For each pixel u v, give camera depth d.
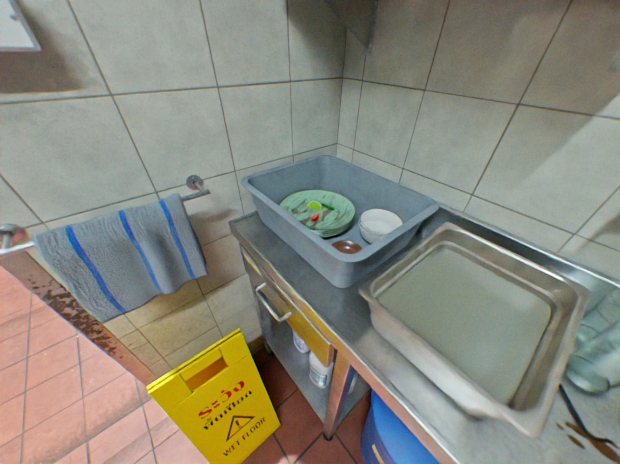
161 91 0.476
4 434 0.982
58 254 0.425
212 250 0.750
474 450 0.324
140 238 0.496
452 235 0.558
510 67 0.449
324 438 0.992
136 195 0.539
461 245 0.556
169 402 0.650
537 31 0.407
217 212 0.694
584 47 0.377
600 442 0.333
